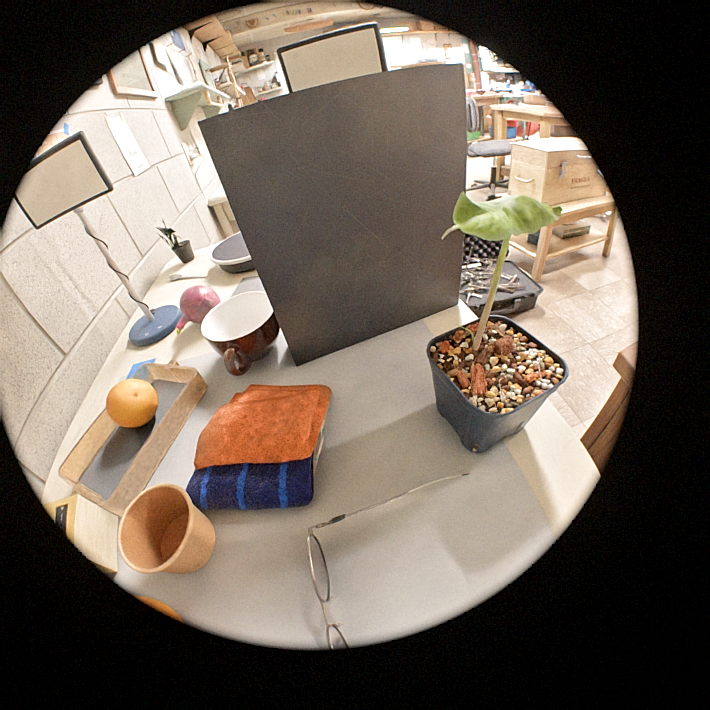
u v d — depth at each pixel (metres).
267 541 0.228
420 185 0.282
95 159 0.356
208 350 0.461
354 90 0.218
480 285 1.379
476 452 0.240
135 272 0.712
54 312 0.440
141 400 0.334
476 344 0.229
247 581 0.206
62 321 0.454
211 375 0.410
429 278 0.356
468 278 1.388
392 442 0.272
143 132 0.904
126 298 0.652
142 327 0.539
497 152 2.082
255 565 0.215
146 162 0.878
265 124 0.218
